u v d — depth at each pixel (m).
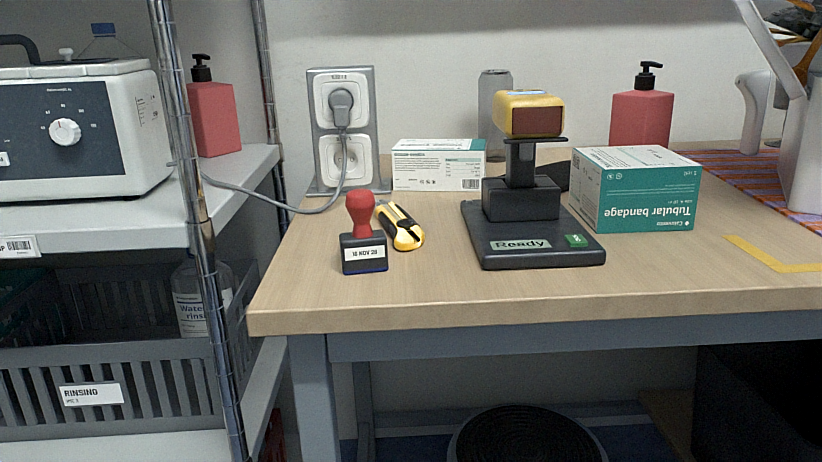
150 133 0.795
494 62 1.139
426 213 0.808
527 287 0.575
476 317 0.557
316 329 0.555
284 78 1.135
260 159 0.997
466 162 0.885
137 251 1.254
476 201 0.788
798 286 0.559
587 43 1.133
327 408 0.625
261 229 1.246
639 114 0.980
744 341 0.623
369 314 0.551
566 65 1.146
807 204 0.735
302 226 0.774
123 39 1.099
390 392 1.409
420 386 1.406
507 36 1.122
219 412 0.876
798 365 1.144
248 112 1.156
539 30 1.121
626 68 1.152
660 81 1.164
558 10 1.109
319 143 0.871
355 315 0.551
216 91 1.004
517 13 1.108
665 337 0.617
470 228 0.699
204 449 0.848
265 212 1.233
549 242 0.635
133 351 0.831
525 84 1.156
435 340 0.608
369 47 1.120
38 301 1.037
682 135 1.206
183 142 0.642
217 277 0.713
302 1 1.086
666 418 1.285
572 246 0.620
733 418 1.003
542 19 1.113
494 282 0.588
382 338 0.605
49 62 0.728
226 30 1.100
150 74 0.809
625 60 1.147
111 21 1.087
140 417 0.914
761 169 0.952
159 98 0.834
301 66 1.128
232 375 0.759
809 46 0.737
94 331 1.144
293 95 1.148
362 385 1.304
